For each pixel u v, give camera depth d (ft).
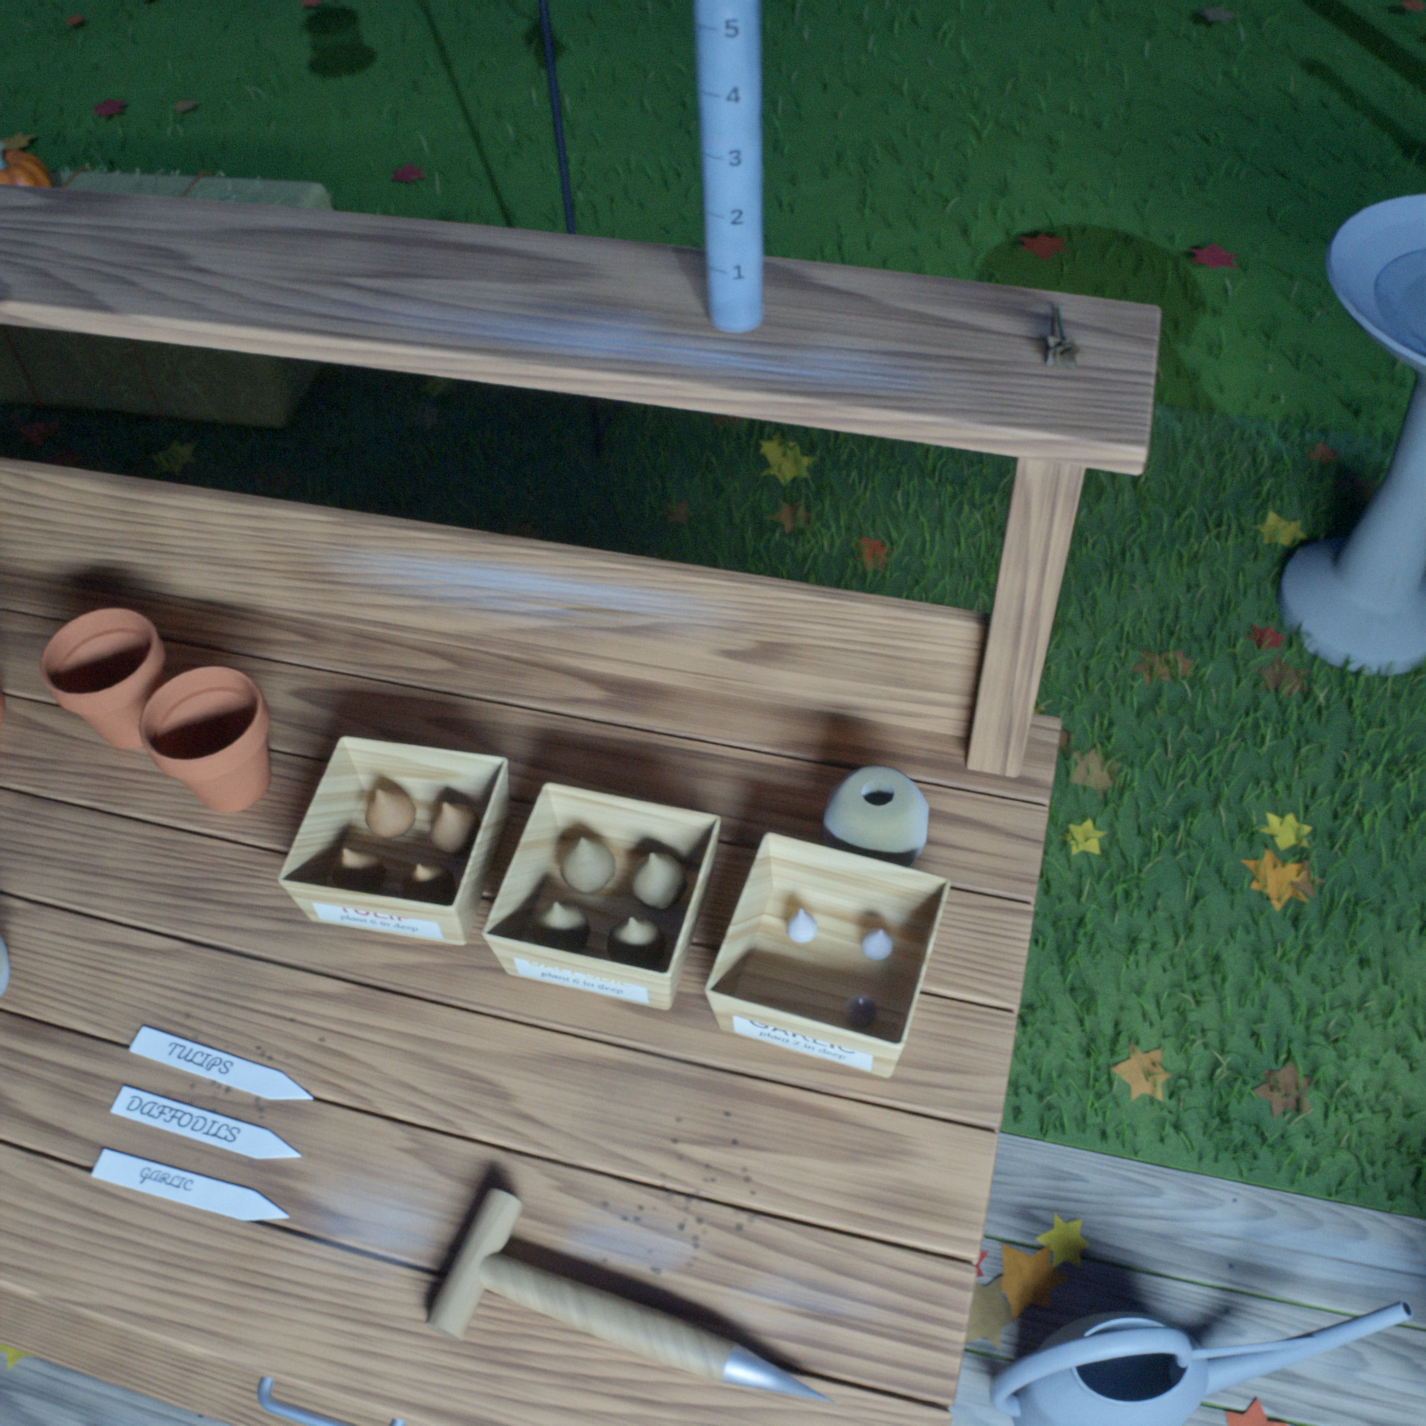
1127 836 7.115
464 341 2.756
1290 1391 5.420
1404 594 7.578
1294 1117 6.140
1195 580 8.214
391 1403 2.808
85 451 9.379
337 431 9.376
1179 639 7.908
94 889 3.626
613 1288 2.945
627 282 2.860
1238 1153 5.908
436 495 8.928
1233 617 8.020
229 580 4.144
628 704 3.951
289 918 3.552
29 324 2.970
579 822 3.599
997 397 2.584
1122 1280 5.740
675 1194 3.075
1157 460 8.883
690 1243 3.000
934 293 2.797
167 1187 3.104
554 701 3.968
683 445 9.133
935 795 3.716
